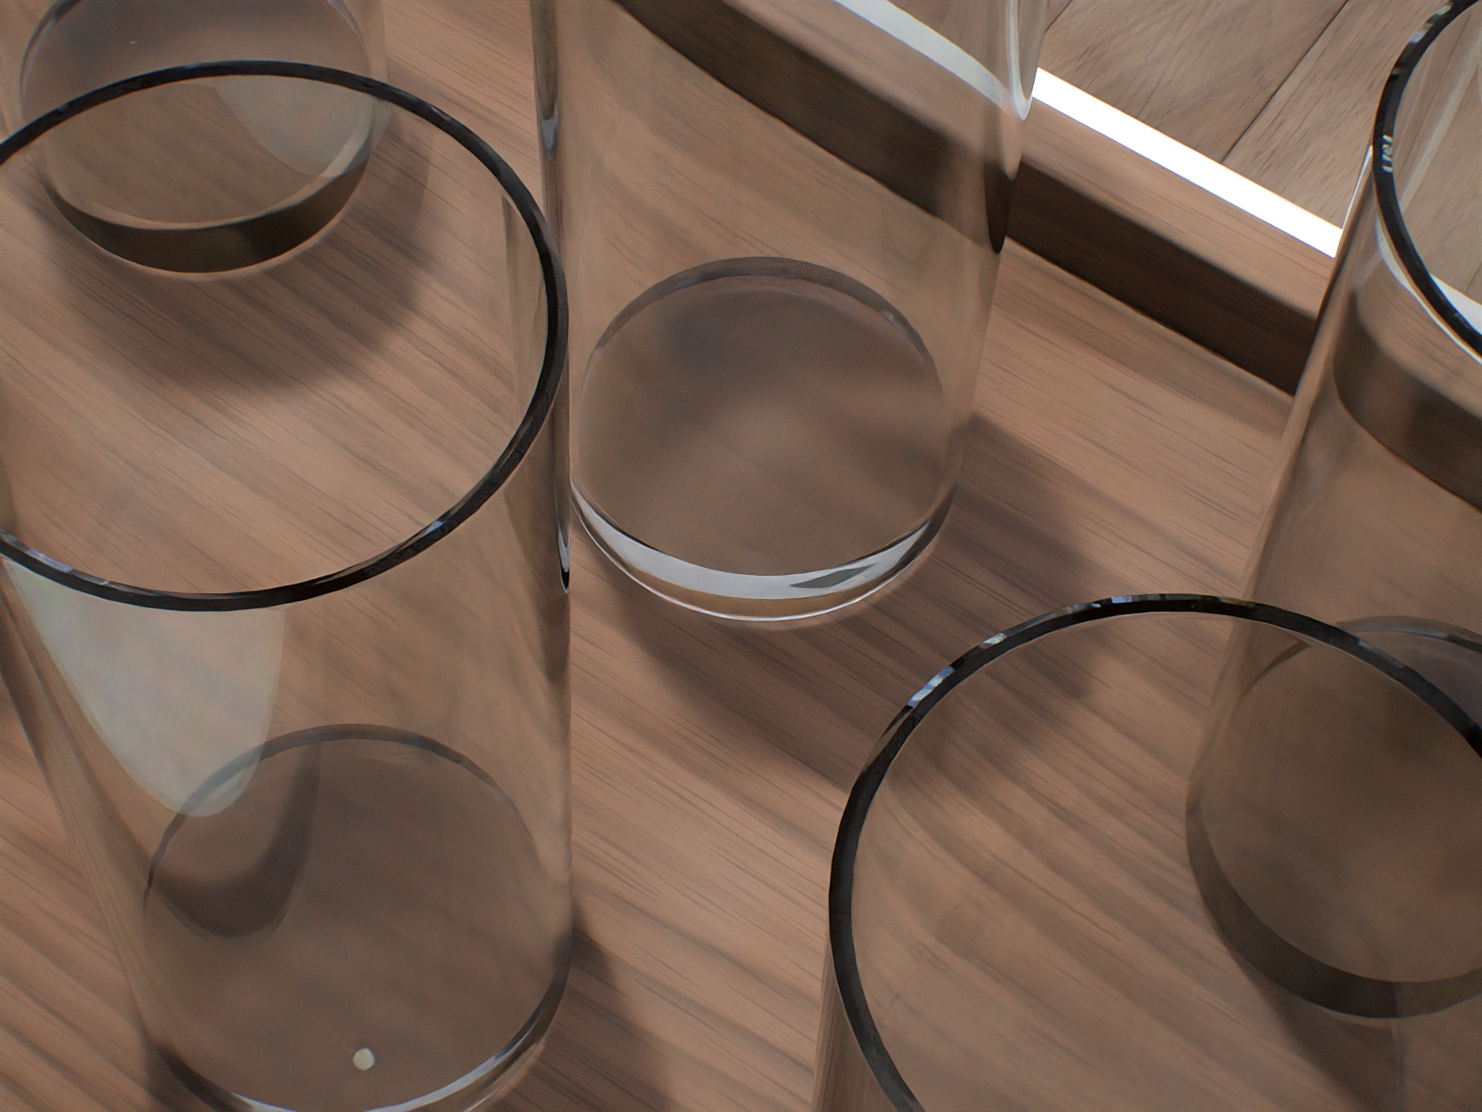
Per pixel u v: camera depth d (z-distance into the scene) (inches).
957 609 18.08
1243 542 18.37
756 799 17.41
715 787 17.44
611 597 18.07
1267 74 66.75
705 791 17.42
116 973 16.76
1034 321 19.18
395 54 20.16
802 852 17.24
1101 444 18.71
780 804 17.39
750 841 17.27
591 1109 16.43
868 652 17.92
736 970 16.86
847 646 17.94
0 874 17.05
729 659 17.87
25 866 17.08
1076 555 18.30
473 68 20.11
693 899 17.08
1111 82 66.53
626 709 17.68
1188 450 18.70
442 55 20.17
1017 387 18.91
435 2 20.40
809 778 17.48
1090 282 19.34
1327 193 65.11
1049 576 18.22
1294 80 66.69
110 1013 16.64
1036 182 18.92
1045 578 18.21
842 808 17.39
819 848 17.26
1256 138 65.83
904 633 17.99
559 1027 16.66
